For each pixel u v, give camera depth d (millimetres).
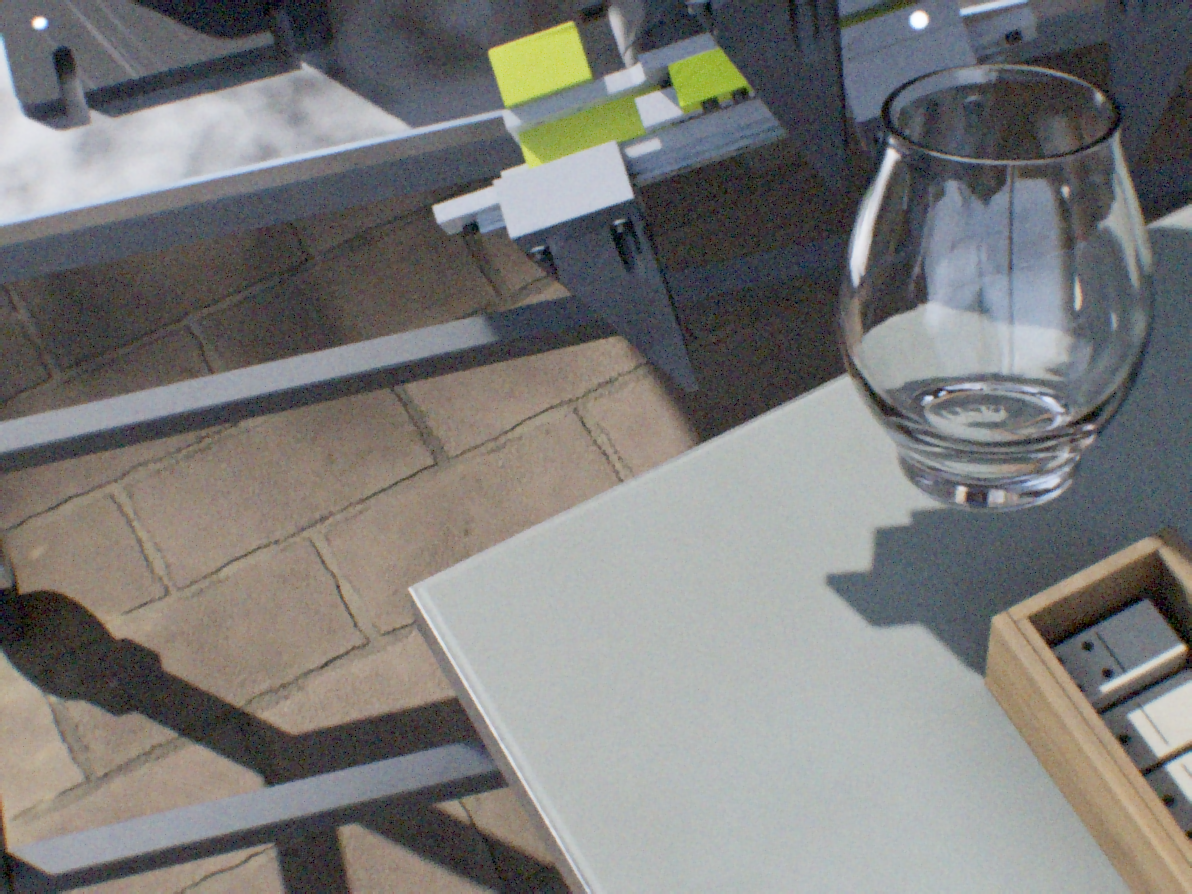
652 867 972
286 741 1848
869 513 1042
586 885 972
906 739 992
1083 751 937
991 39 935
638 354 1994
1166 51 771
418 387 1990
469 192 2079
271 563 1921
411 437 1968
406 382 1772
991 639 972
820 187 2063
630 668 1013
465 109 1139
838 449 1057
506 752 1001
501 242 2053
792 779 986
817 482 1050
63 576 1924
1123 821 932
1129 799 924
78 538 1940
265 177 1137
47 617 1908
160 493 1955
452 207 950
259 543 1929
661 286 940
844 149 795
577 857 976
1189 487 1040
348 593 1905
